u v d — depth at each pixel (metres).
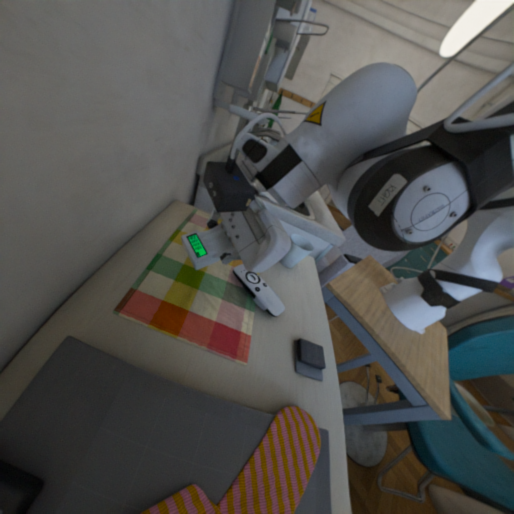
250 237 0.261
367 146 0.169
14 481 0.097
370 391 1.197
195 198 0.677
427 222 0.116
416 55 2.090
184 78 0.284
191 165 0.535
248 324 0.305
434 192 0.105
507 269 1.530
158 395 0.185
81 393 0.164
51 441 0.130
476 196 0.097
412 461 0.900
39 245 0.172
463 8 1.859
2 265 0.139
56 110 0.128
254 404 0.224
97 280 0.278
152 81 0.219
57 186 0.166
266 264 0.256
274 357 0.278
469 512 0.712
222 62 0.382
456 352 0.604
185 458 0.153
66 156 0.160
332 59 2.396
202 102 0.404
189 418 0.178
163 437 0.161
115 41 0.140
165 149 0.347
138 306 0.269
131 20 0.142
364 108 0.141
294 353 0.293
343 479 0.181
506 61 2.000
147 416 0.169
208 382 0.228
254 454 0.167
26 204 0.142
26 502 0.093
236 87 0.437
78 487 0.115
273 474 0.157
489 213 0.280
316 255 0.703
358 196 0.148
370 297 0.464
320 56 2.417
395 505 0.735
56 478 0.115
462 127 0.089
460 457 0.530
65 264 0.220
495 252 0.287
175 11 0.182
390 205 0.125
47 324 0.212
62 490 0.111
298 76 2.721
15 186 0.126
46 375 0.162
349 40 2.176
